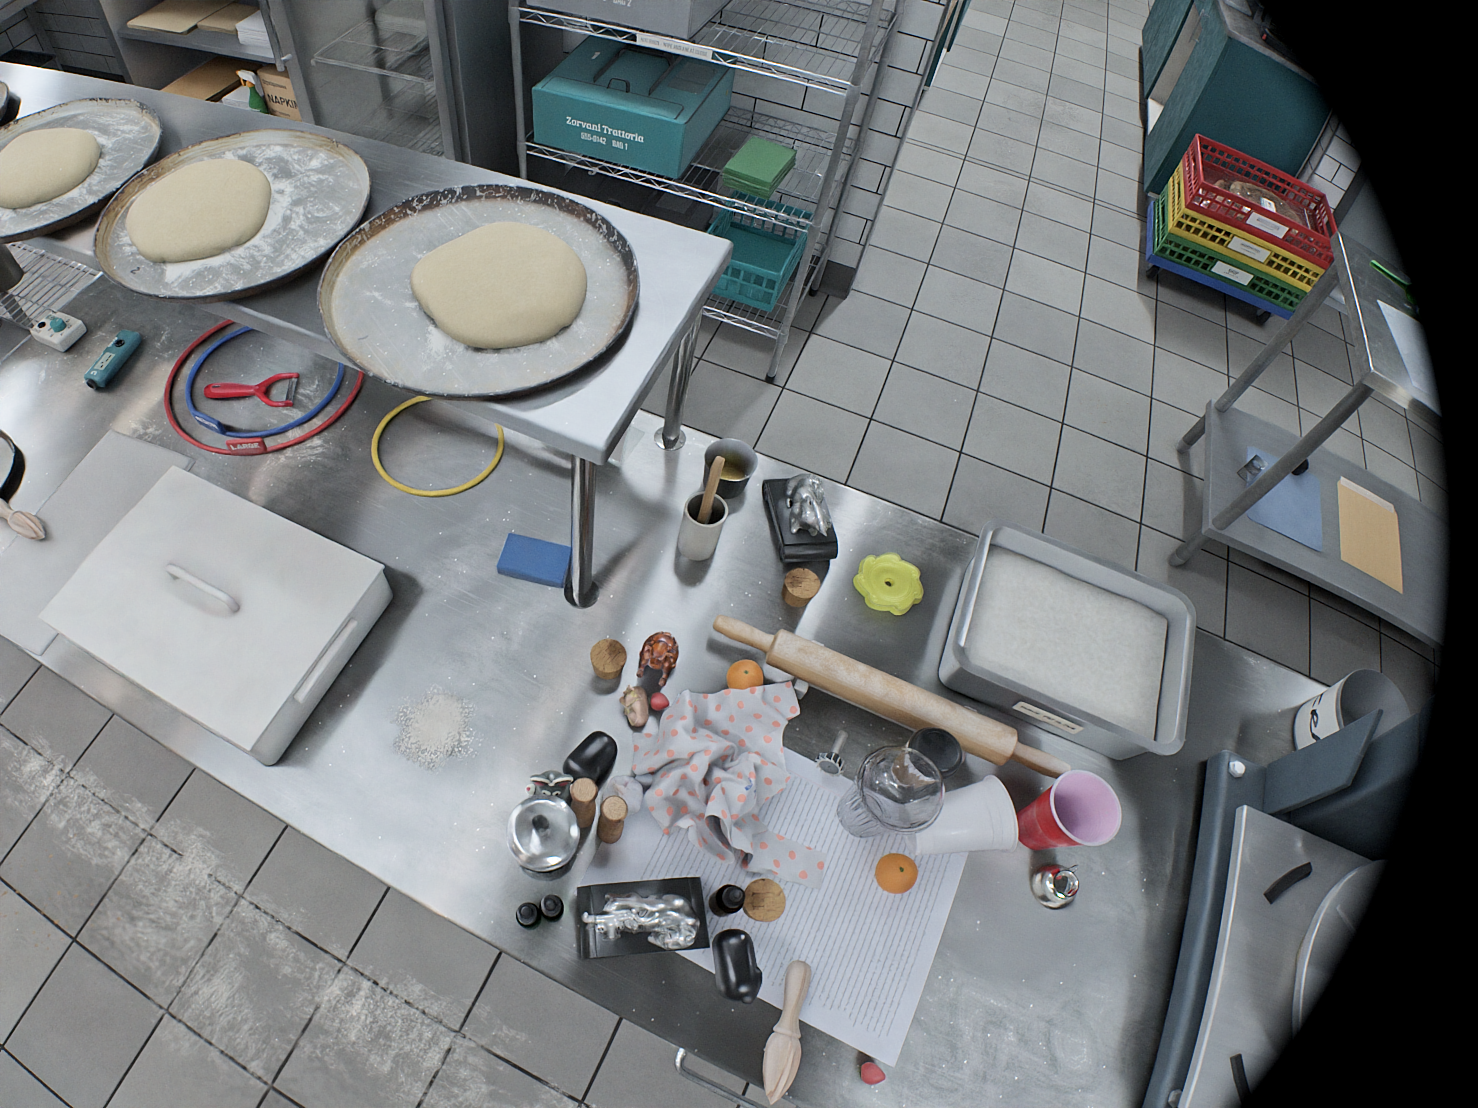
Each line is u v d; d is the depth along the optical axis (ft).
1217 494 6.663
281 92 9.972
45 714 6.467
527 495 4.038
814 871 3.024
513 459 4.165
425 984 5.376
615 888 2.907
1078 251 9.614
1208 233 8.572
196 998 5.303
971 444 7.893
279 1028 5.209
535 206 3.245
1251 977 2.482
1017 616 3.424
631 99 6.711
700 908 2.886
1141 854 3.014
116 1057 5.064
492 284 2.798
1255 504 6.585
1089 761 3.238
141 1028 5.179
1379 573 6.158
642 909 2.744
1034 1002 2.741
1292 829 2.769
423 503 4.020
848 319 8.886
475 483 4.058
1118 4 14.322
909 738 3.323
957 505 7.491
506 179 3.369
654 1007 2.795
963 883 2.995
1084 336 8.756
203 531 3.594
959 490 7.586
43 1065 5.002
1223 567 7.063
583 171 8.349
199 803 6.072
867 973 2.831
